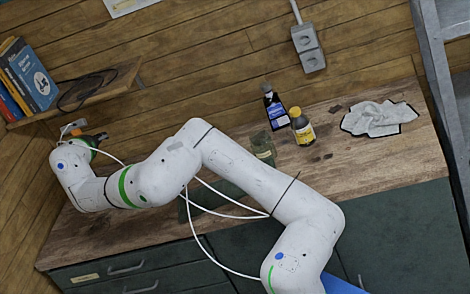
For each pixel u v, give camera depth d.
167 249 1.850
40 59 2.094
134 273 1.937
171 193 1.433
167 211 1.897
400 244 1.738
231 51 2.001
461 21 1.405
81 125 1.888
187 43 2.000
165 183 1.417
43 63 2.102
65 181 1.742
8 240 1.906
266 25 1.930
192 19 1.945
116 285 1.983
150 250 1.861
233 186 1.854
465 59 1.936
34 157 2.149
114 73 1.996
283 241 1.414
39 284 1.994
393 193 1.622
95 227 1.991
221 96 2.115
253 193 1.512
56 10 1.971
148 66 2.069
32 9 1.977
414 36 1.905
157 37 1.997
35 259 2.007
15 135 2.078
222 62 2.037
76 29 2.008
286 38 1.952
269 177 1.497
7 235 1.907
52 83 2.047
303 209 1.463
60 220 2.124
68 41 2.038
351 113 1.897
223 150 1.514
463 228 2.316
